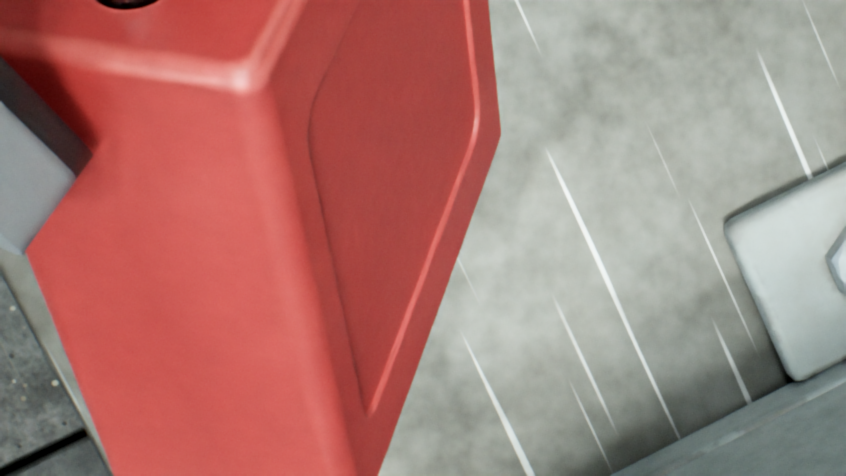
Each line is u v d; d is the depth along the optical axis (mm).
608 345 321
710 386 326
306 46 105
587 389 321
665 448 321
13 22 101
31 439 1134
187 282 113
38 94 102
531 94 312
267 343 116
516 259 315
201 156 104
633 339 321
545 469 321
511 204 314
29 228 100
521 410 318
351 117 117
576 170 316
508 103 311
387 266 131
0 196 96
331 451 125
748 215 318
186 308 115
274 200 106
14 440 1132
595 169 316
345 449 126
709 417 326
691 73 318
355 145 119
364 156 121
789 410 316
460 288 313
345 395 124
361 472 131
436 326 313
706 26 318
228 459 128
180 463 130
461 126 145
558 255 317
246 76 99
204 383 121
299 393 120
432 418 315
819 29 323
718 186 322
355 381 125
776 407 318
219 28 101
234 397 122
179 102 101
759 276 318
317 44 107
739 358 326
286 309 113
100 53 100
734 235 317
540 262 316
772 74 322
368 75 119
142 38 100
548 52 312
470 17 141
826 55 323
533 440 319
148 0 102
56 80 101
